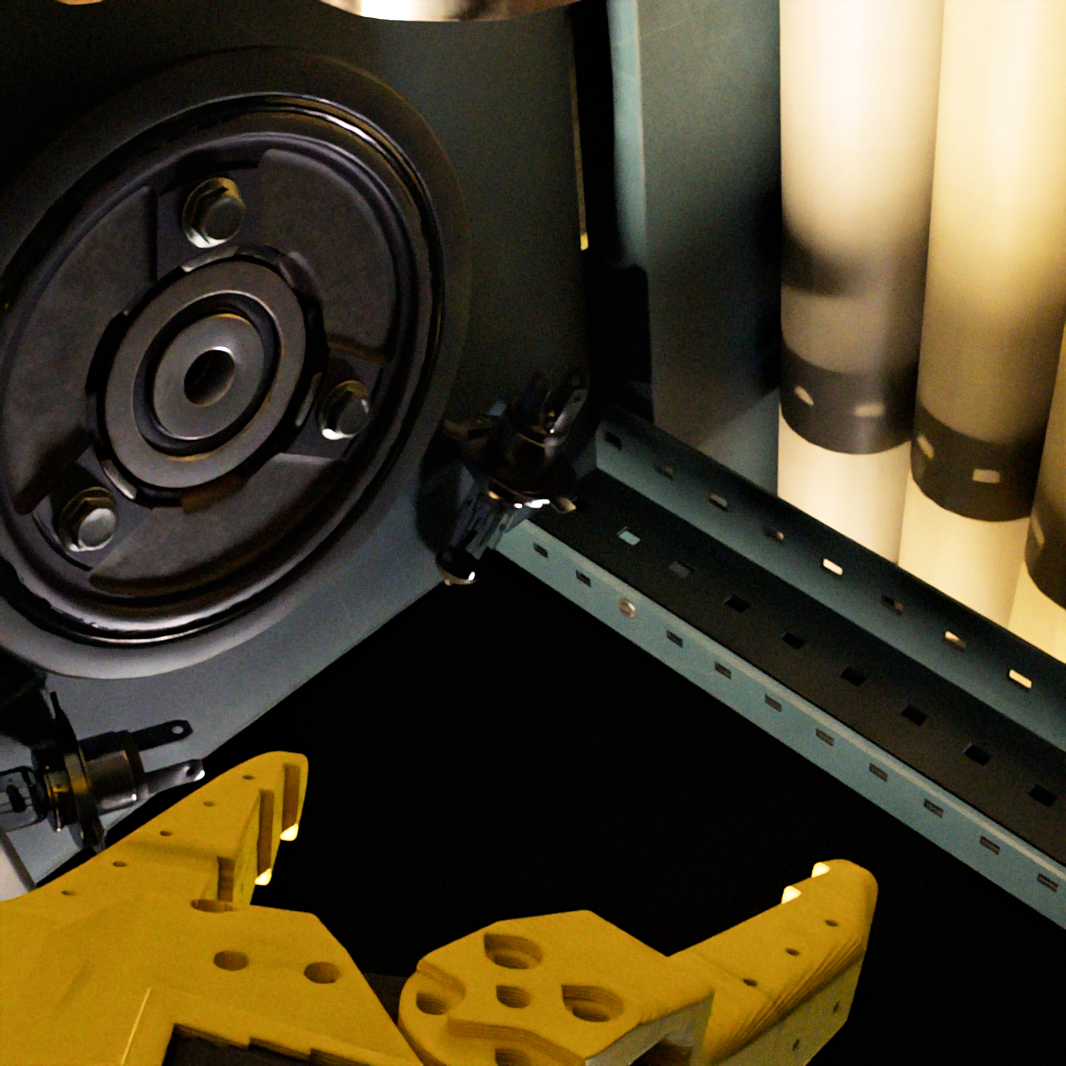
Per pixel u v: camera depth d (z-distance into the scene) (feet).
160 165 1.144
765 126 1.740
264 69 1.165
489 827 5.904
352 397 1.403
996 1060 14.806
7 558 1.199
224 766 6.382
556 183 1.627
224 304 1.282
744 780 5.997
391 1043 0.413
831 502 2.002
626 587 2.100
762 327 1.939
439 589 6.927
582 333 1.784
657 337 1.780
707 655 2.045
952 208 1.588
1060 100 1.436
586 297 6.723
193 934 0.445
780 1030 0.543
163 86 1.104
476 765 6.121
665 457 1.817
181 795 6.260
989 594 1.925
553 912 5.616
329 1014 0.420
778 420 2.081
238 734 6.356
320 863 5.818
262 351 1.331
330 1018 0.418
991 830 1.799
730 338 1.896
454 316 1.469
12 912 0.482
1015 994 15.312
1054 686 1.539
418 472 1.684
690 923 5.550
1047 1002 15.208
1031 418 1.723
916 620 1.645
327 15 1.297
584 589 2.186
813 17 1.547
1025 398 1.702
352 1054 0.355
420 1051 0.423
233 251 1.244
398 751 6.190
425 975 0.454
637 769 6.065
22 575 1.218
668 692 6.335
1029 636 1.807
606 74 1.572
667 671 6.415
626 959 0.480
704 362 1.878
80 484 1.235
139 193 1.153
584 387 1.647
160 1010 0.343
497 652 6.541
